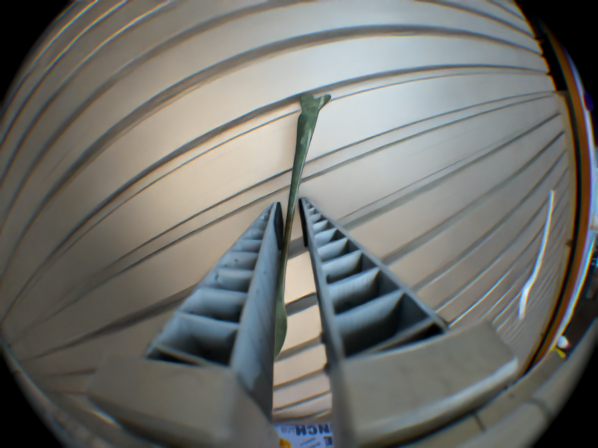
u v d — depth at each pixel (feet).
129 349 0.465
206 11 0.301
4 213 0.269
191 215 0.414
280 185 0.468
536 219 0.633
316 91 0.400
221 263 0.208
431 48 0.391
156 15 0.291
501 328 0.779
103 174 0.356
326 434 0.566
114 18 0.240
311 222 0.310
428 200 0.491
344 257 0.189
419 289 0.560
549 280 0.890
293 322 0.511
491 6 0.341
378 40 0.375
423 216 0.499
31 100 0.222
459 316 0.647
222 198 0.417
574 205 0.838
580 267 0.796
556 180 0.632
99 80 0.292
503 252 0.620
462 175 0.493
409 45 0.385
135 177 0.376
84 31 0.221
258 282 0.173
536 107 0.496
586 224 0.692
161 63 0.321
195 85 0.383
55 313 0.417
